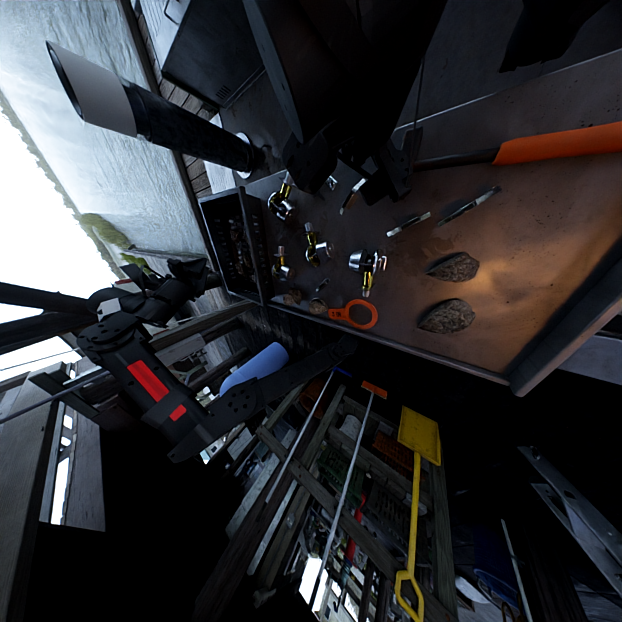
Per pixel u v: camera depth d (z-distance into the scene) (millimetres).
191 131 951
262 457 6160
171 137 908
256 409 249
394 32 73
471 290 273
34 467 970
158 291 303
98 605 968
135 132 817
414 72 102
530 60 156
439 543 908
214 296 3356
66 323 1548
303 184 155
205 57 878
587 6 104
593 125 158
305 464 1260
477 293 270
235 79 1013
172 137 911
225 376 4969
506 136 190
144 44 1466
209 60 895
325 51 70
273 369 2213
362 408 1678
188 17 711
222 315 1323
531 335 252
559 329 225
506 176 203
